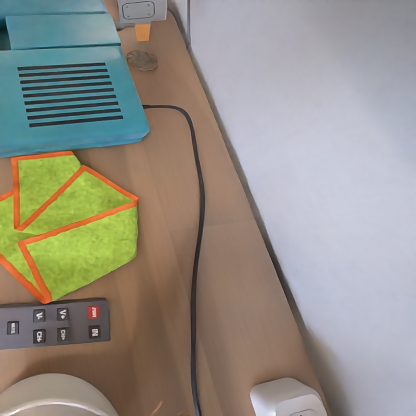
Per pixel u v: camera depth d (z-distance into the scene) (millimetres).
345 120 286
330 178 310
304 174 340
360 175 281
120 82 391
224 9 426
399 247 258
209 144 441
